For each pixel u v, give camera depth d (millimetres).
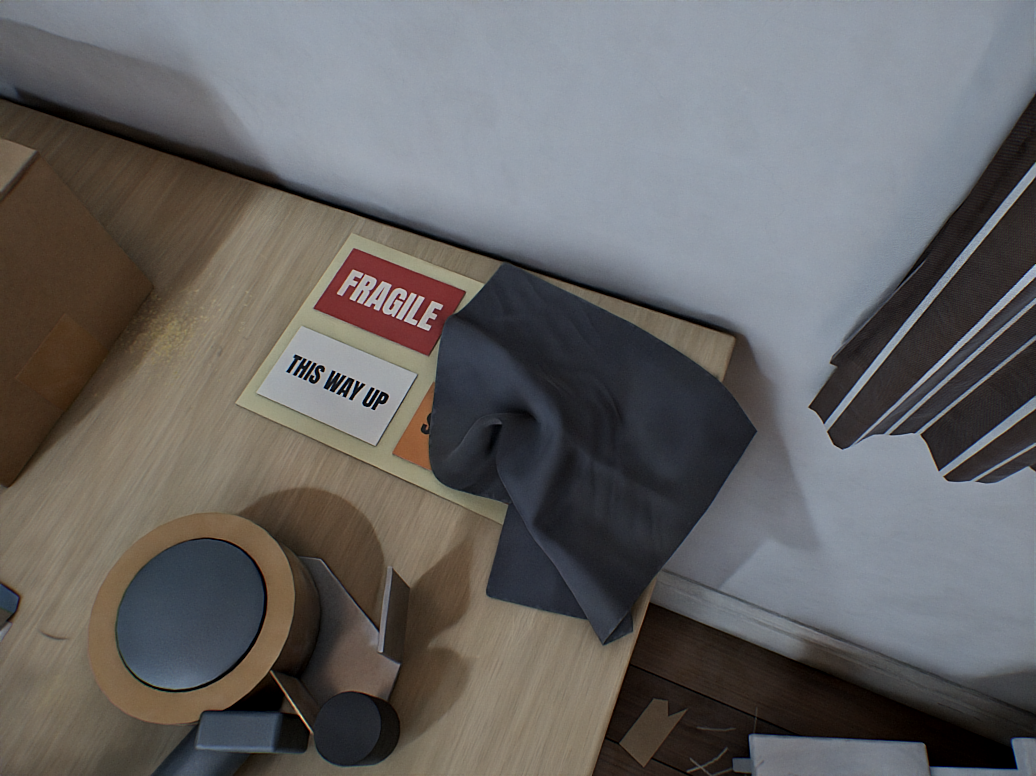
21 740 422
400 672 429
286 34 448
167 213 573
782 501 755
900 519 688
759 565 954
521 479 442
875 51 319
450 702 422
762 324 513
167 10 472
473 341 485
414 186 531
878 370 465
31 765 417
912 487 628
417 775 407
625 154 425
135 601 394
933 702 1120
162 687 377
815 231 420
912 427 533
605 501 457
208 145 592
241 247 558
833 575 882
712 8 330
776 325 508
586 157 439
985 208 340
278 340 522
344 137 513
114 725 423
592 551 438
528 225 519
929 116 335
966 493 603
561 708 419
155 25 489
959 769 876
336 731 367
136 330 531
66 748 419
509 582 447
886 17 305
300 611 403
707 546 969
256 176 604
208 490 479
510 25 379
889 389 459
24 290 446
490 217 528
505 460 454
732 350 511
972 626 850
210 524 414
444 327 498
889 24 307
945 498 623
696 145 399
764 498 766
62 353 487
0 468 473
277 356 516
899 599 866
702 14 334
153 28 493
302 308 532
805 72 339
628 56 368
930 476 602
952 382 462
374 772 409
